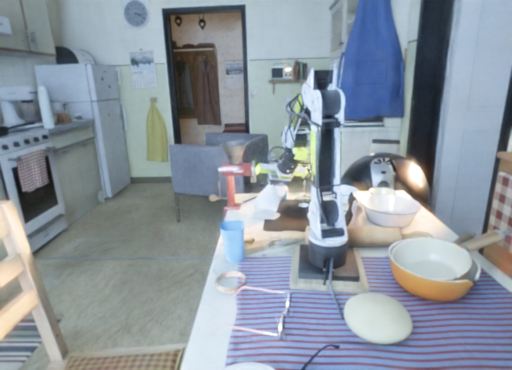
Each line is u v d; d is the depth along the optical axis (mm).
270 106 3939
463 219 2373
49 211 2619
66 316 1816
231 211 1231
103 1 3663
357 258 850
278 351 586
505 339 596
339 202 780
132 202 3560
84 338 1653
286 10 3636
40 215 2513
